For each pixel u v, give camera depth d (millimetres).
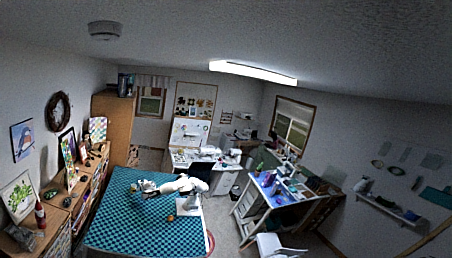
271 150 1634
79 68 1801
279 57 345
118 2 333
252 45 388
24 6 362
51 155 1376
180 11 323
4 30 606
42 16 455
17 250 597
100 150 1923
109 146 2243
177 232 965
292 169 697
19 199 899
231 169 1813
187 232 925
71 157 1285
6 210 825
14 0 317
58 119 1451
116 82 4359
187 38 577
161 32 557
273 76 760
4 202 772
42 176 1248
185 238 862
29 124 1030
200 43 616
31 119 1047
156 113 4161
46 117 1258
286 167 851
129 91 2219
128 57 1871
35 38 830
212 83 3388
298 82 686
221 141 3315
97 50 1356
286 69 466
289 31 132
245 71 920
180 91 3750
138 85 4143
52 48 1236
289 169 767
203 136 2607
